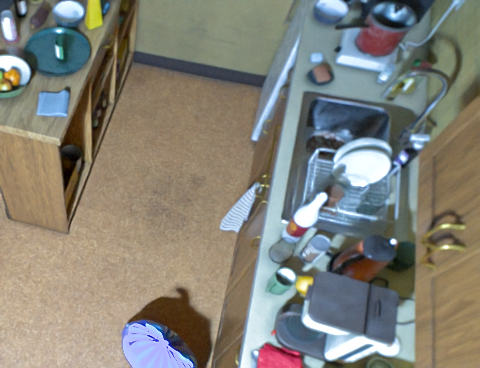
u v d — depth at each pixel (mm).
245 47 3255
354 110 2227
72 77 2274
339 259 1771
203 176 3143
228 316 2394
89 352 2610
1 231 2963
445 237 1188
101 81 2842
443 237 1196
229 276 2662
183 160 3204
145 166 3184
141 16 3276
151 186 3111
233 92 3471
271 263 1847
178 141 3277
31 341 2641
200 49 3364
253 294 1789
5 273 2832
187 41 3339
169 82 3523
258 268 1838
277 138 2422
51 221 2861
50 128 2136
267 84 3201
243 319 1994
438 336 1117
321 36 2403
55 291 2777
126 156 3223
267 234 1905
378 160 1862
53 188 2514
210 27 3200
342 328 1400
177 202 3053
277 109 2689
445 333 1097
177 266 2846
